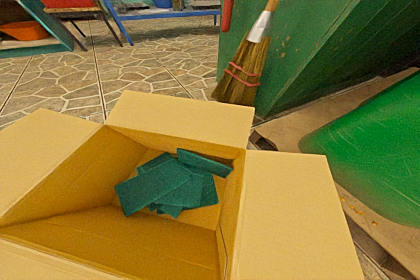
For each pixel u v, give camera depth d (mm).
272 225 151
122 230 225
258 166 205
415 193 183
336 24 243
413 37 476
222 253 181
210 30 1539
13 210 174
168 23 1735
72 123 248
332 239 130
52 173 205
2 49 909
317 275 118
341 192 282
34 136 218
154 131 255
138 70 863
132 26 1605
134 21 1781
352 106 475
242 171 214
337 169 269
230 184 301
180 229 285
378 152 193
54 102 636
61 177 219
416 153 160
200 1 1128
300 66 336
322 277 116
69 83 748
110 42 1213
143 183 324
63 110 599
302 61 324
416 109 146
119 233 213
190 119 258
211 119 255
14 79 767
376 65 608
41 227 185
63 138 231
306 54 309
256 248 142
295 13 286
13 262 134
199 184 341
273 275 126
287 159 198
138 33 1415
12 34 894
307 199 157
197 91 715
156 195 305
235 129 245
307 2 260
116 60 959
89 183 274
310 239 134
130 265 149
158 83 762
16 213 178
